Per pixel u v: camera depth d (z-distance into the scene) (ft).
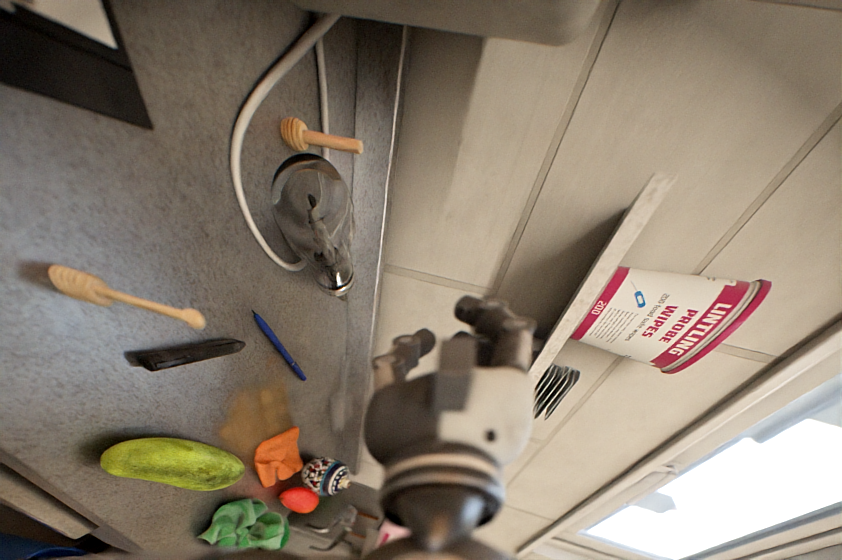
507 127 0.952
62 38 0.475
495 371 0.407
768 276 1.026
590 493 2.046
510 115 0.932
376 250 1.274
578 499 2.125
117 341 0.751
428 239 1.236
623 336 1.051
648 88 0.826
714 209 0.951
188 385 0.979
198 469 0.999
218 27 0.623
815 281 1.002
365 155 1.059
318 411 1.788
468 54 0.871
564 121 0.910
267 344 1.179
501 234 1.154
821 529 1.915
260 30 0.682
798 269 0.994
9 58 0.447
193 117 0.661
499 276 1.259
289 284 1.121
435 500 0.303
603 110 0.874
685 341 0.992
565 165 0.975
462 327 1.464
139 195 0.650
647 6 0.741
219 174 0.756
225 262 0.879
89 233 0.616
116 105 0.554
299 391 1.521
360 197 1.154
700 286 0.912
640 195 0.714
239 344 1.016
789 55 0.734
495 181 1.051
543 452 1.900
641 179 0.950
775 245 0.969
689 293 0.919
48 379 0.677
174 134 0.649
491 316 0.524
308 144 0.855
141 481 1.011
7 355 0.605
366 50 0.886
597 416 1.604
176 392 0.955
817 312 1.056
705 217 0.969
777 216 0.924
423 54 0.895
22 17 0.440
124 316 0.738
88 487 0.872
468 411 0.384
